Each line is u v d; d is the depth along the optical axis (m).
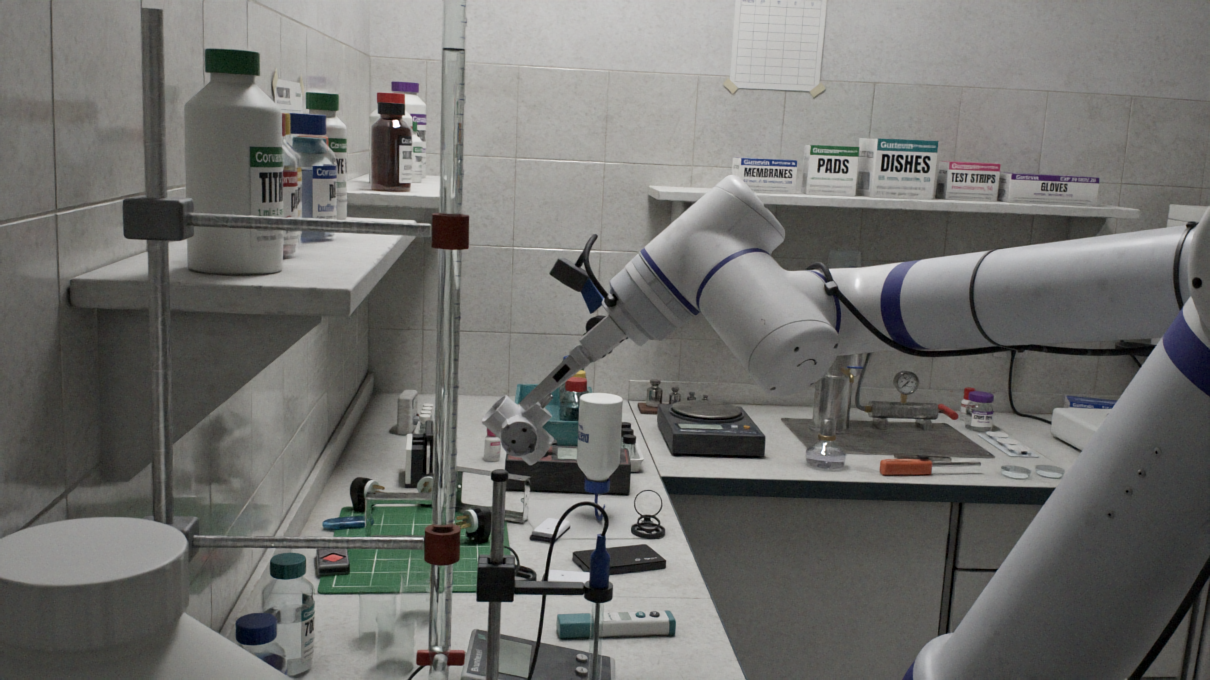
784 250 2.769
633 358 2.792
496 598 1.049
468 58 2.632
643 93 2.674
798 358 1.200
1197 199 2.822
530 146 2.678
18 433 0.770
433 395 2.755
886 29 2.690
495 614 1.062
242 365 0.925
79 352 0.878
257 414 1.523
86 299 0.849
